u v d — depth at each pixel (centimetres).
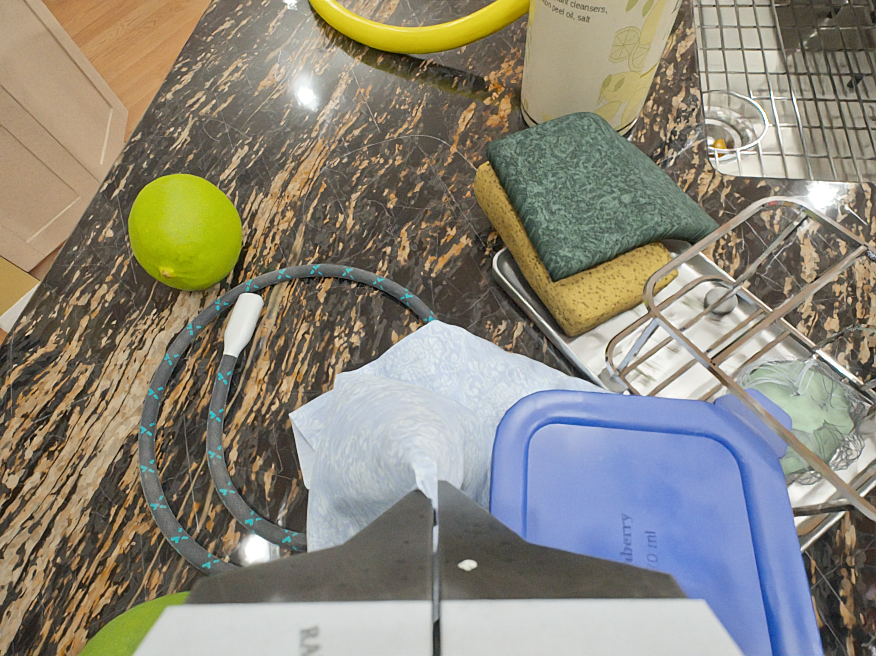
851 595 20.2
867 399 22.1
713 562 15.1
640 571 7.6
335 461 18.9
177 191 25.4
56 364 28.2
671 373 24.7
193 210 25.3
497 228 27.4
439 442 14.5
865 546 20.9
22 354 28.7
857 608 20.0
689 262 27.4
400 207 31.5
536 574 7.5
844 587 20.3
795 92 68.7
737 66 72.1
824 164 62.6
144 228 24.7
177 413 26.2
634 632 6.2
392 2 41.9
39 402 27.2
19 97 116.8
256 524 22.6
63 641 21.8
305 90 37.6
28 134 120.6
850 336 25.2
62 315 29.8
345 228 31.1
